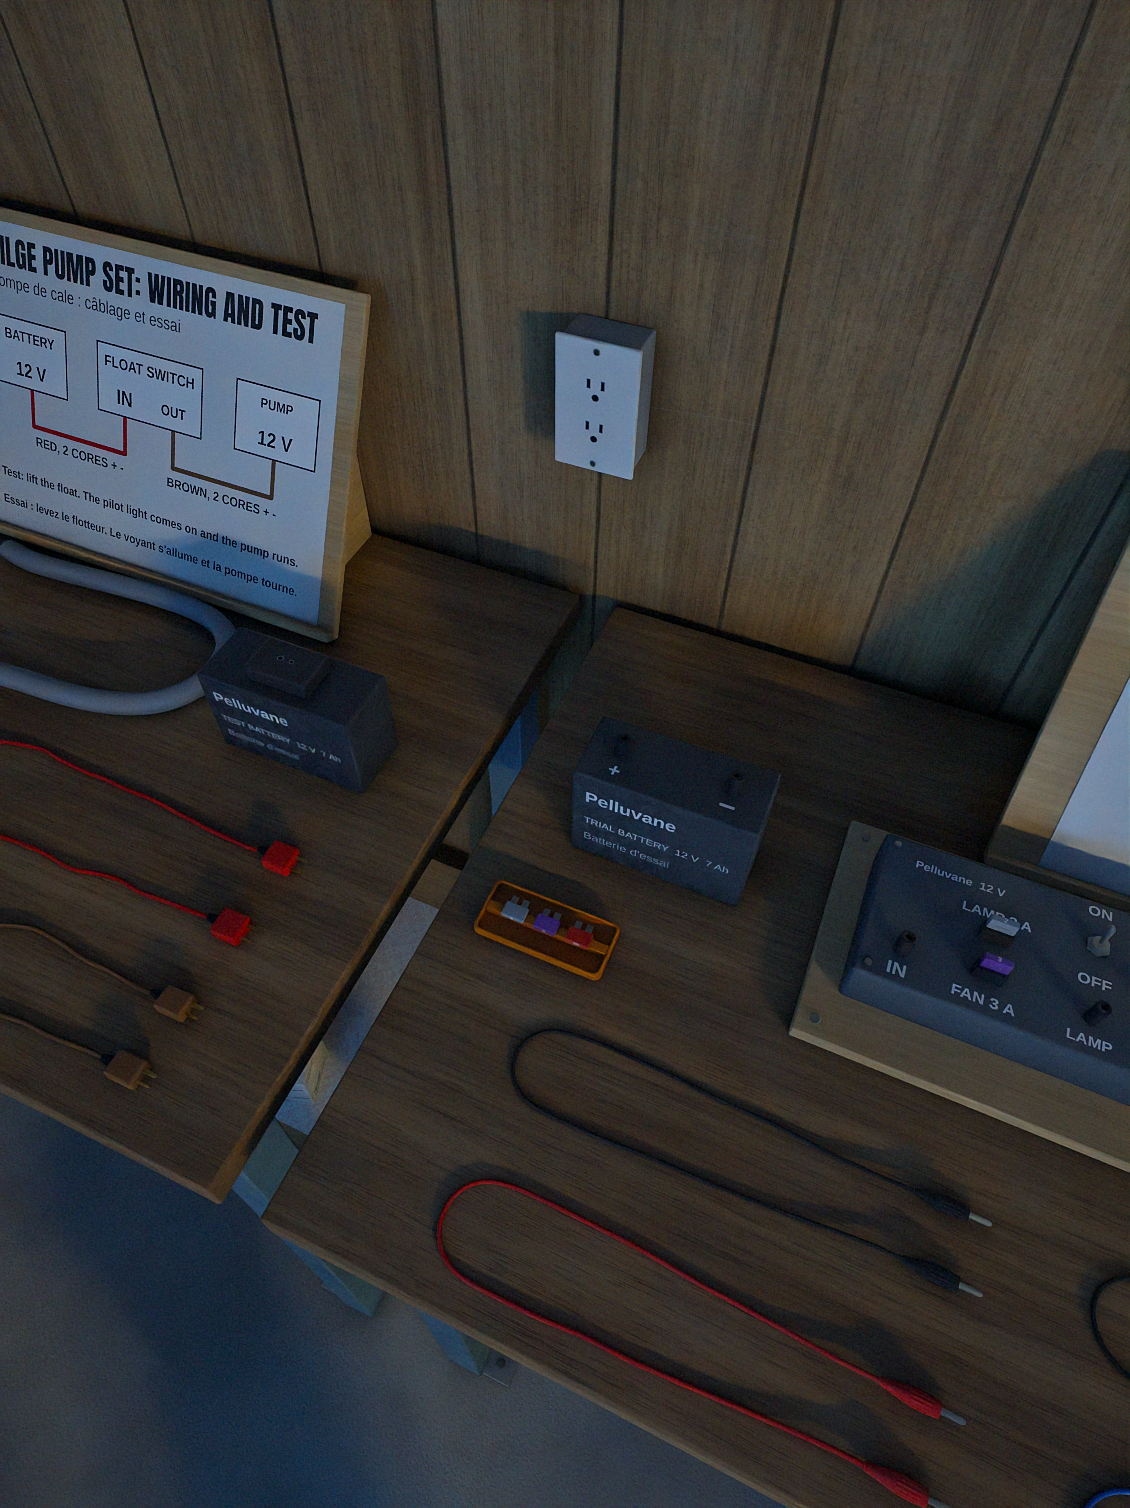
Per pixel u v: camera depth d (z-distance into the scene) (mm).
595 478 920
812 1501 550
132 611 1003
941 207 641
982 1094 680
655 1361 591
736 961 756
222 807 847
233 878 802
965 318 684
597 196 727
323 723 791
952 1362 591
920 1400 571
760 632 977
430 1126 677
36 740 895
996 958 669
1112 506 739
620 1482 1255
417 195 786
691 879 781
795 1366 589
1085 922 715
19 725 906
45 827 834
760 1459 561
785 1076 699
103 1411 1303
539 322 824
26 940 767
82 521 1031
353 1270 625
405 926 1485
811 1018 712
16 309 967
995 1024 668
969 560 821
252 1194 861
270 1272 1404
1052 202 615
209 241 905
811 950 762
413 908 1505
